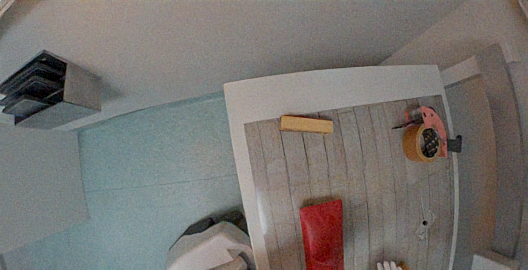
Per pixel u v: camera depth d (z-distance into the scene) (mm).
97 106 559
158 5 357
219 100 1214
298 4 449
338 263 325
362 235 375
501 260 207
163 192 1166
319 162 389
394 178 385
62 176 971
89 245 1120
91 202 1152
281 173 387
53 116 465
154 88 843
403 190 383
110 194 1160
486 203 387
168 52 577
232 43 616
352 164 388
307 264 342
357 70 407
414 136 346
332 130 363
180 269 765
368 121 396
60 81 417
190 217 1154
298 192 384
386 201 381
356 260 369
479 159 429
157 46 524
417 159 350
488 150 388
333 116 397
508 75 227
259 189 384
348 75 406
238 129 395
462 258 456
